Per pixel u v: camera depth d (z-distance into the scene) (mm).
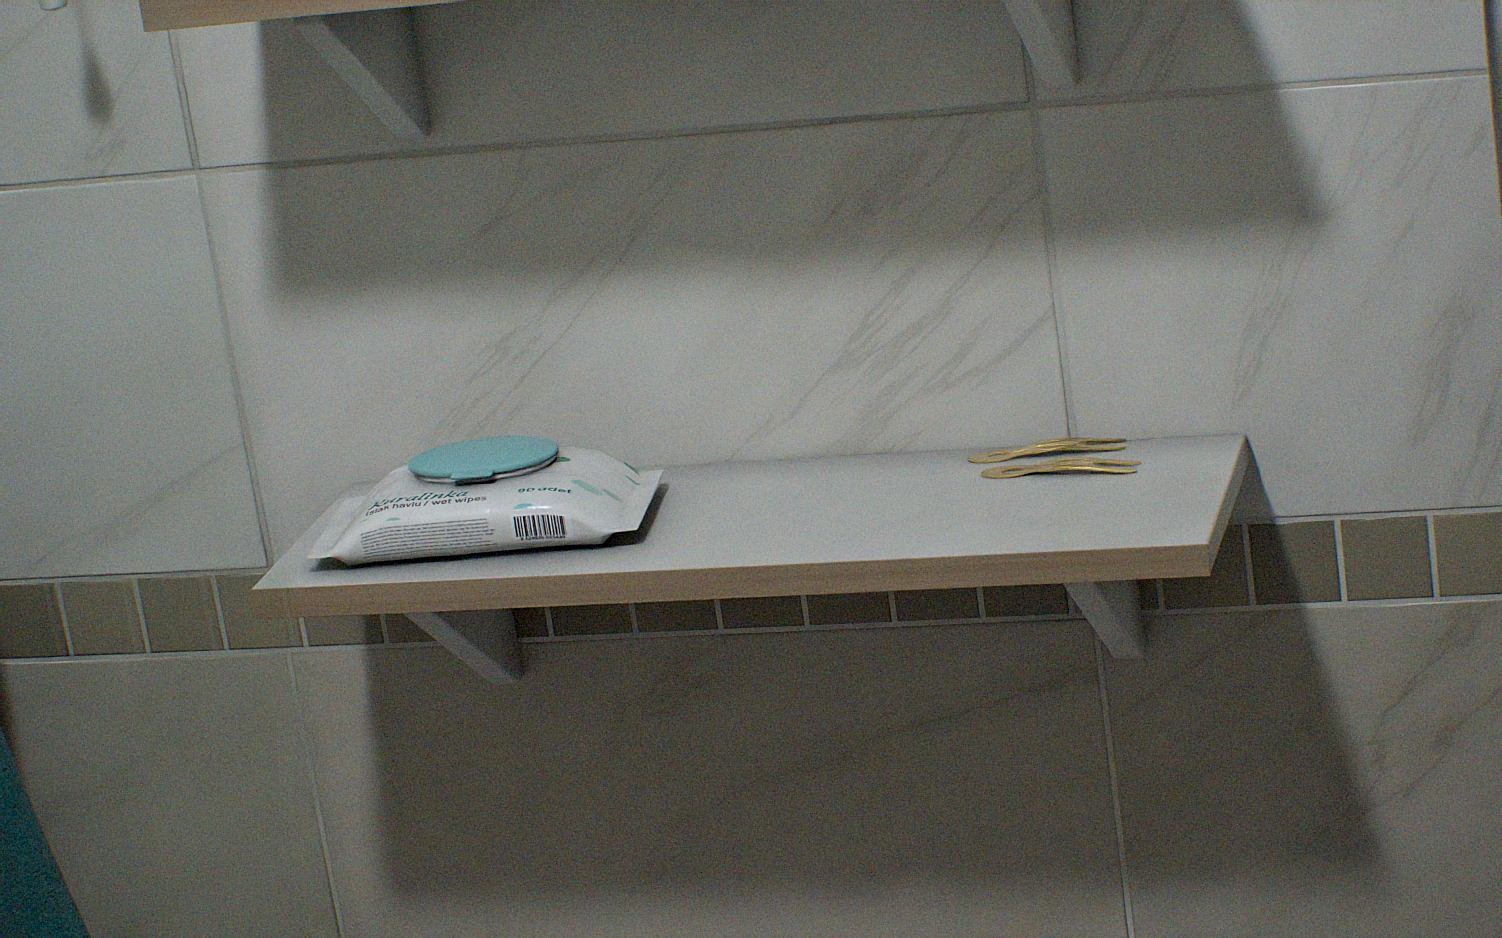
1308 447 2192
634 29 2201
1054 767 2297
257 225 2298
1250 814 2278
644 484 2220
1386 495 2191
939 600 2278
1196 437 2199
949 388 2231
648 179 2230
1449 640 2212
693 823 2366
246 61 2263
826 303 2231
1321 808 2266
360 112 2258
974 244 2198
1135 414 2210
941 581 2077
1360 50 2108
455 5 2221
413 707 2384
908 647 2292
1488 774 2234
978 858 2329
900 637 2291
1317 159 2134
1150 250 2175
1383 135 2121
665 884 2385
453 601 2150
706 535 2158
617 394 2281
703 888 2380
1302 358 2175
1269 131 2135
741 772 2346
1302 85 2123
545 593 2135
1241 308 2174
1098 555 2051
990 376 2223
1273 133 2135
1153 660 2259
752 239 2228
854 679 2308
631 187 2234
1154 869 2305
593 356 2276
